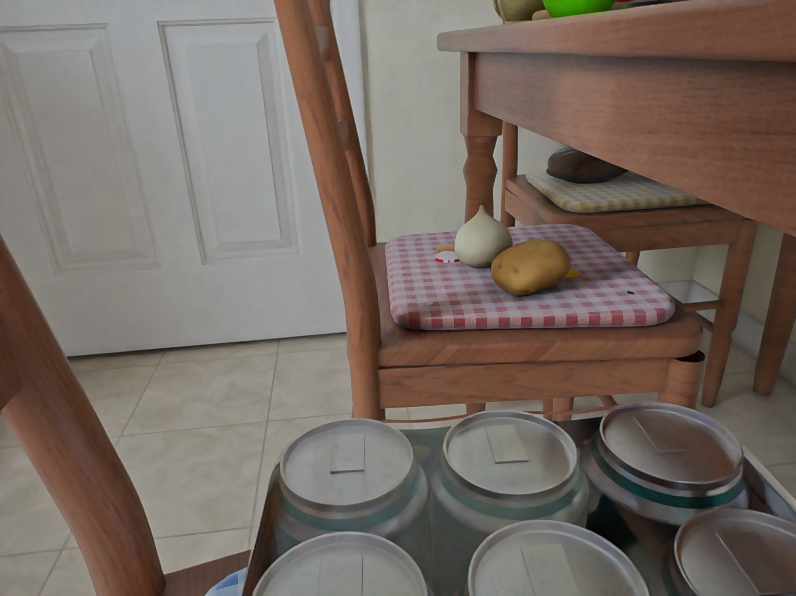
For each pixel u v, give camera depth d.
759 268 1.404
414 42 1.332
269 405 1.313
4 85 1.273
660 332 0.617
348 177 0.537
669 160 0.408
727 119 0.345
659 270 1.649
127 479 0.311
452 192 1.484
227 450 1.170
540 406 1.270
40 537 0.976
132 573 0.318
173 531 0.977
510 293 0.662
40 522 1.007
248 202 1.433
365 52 1.328
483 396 0.636
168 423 1.263
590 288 0.681
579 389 0.639
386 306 0.704
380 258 0.864
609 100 0.487
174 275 1.482
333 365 1.467
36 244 1.410
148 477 1.104
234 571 0.354
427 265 0.772
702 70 0.364
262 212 1.447
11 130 1.303
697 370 0.620
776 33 0.238
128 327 1.523
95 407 1.332
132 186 1.392
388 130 1.404
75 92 1.290
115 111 1.322
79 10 1.228
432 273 0.744
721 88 0.348
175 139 1.353
